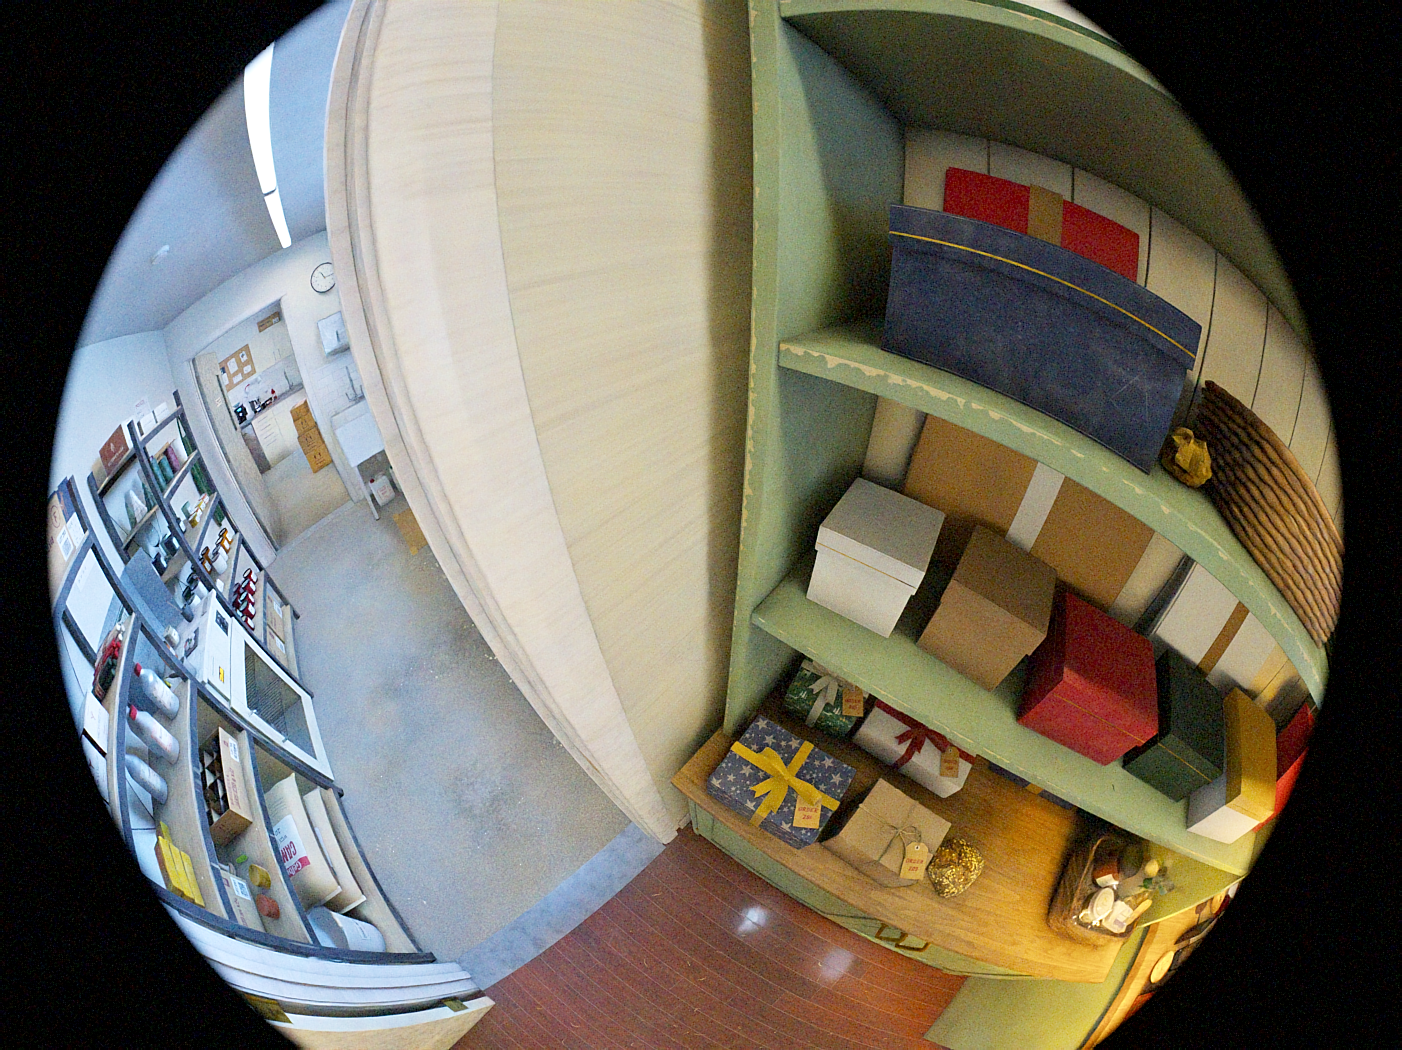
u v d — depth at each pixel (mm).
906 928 394
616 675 438
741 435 425
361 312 150
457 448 188
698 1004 684
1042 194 201
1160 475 147
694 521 427
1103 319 130
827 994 670
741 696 615
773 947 854
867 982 679
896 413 505
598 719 417
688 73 156
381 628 1875
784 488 383
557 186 162
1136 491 136
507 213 152
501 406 196
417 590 2111
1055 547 379
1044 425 178
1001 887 397
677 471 368
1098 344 141
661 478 355
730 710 648
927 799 582
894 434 523
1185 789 137
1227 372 118
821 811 520
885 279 376
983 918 360
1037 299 159
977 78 99
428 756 1361
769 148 176
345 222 112
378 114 62
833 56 140
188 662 526
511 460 216
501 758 1406
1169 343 96
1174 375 103
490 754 1414
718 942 883
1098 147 87
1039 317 164
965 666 368
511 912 913
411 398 161
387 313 132
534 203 159
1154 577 298
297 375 3925
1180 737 158
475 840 1116
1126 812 185
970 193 259
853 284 320
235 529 1323
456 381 169
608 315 237
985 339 200
